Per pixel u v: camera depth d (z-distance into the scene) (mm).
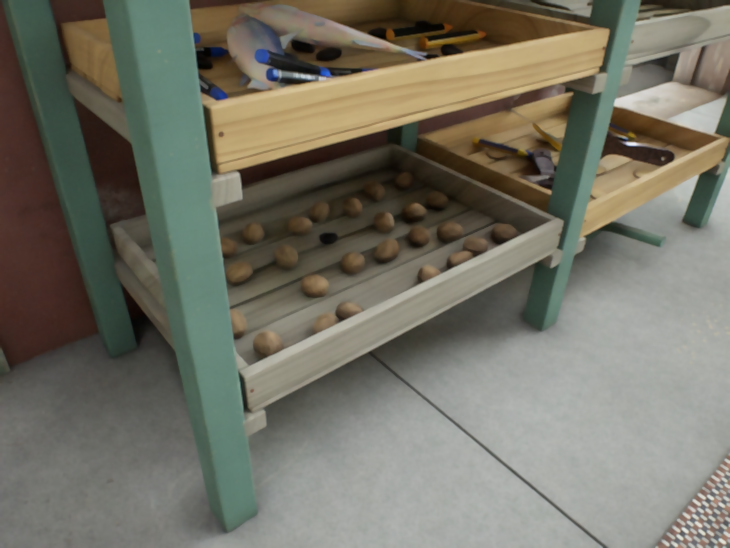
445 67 509
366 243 809
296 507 639
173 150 376
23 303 782
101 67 544
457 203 919
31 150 702
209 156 415
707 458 705
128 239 722
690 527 620
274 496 650
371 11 850
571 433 735
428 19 841
